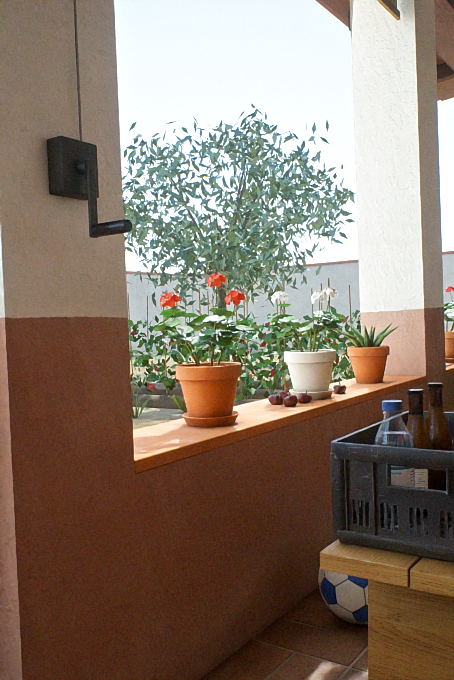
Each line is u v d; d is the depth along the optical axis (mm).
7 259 1109
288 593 1872
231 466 1647
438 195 3111
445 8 3449
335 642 1674
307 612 1850
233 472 1654
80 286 1243
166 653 1429
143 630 1370
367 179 3028
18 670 1124
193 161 9810
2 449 1122
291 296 16938
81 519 1234
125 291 1343
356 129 3047
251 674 1539
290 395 2075
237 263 8571
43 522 1161
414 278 2923
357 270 15872
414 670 1133
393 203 2963
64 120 1217
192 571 1509
